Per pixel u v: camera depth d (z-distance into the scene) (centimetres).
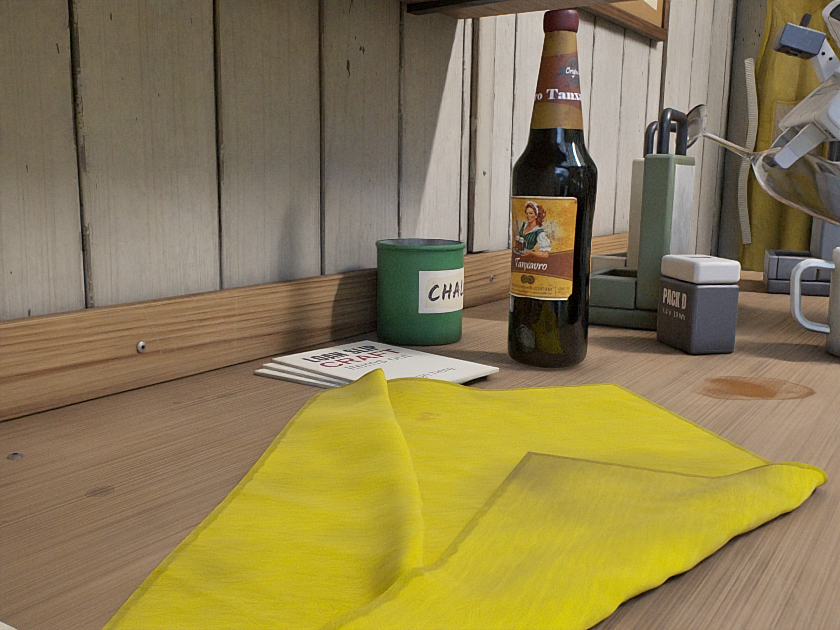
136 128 57.4
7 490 39.5
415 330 73.0
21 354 50.4
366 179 79.2
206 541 34.1
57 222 53.2
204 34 61.3
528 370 65.1
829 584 31.5
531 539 34.5
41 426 49.3
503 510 37.4
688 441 47.9
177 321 60.0
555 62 62.4
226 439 47.4
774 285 109.8
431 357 65.0
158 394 56.6
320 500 38.5
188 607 28.9
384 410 48.8
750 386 60.9
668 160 79.1
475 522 36.1
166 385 59.0
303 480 40.9
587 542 33.4
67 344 52.9
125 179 57.1
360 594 29.9
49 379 52.1
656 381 62.2
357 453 43.4
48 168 52.3
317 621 28.2
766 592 30.9
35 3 50.5
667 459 44.8
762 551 34.2
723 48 175.1
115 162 56.3
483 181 96.0
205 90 62.0
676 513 35.6
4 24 49.1
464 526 35.9
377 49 78.5
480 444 46.8
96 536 34.7
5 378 49.7
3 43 49.1
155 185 59.2
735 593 30.7
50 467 42.6
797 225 173.2
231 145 64.7
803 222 172.8
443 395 55.4
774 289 109.9
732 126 183.5
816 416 53.7
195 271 63.1
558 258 63.1
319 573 31.5
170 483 40.6
